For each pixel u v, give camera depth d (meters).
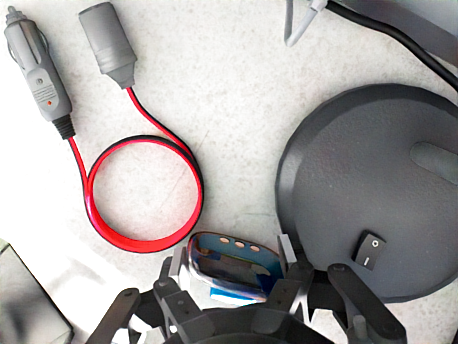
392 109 0.270
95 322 0.298
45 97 0.269
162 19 0.285
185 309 0.191
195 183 0.293
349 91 0.277
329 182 0.271
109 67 0.261
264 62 0.288
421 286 0.278
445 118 0.271
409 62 0.290
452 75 0.284
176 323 0.184
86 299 0.296
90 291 0.296
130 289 0.220
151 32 0.285
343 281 0.205
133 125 0.289
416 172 0.272
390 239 0.274
